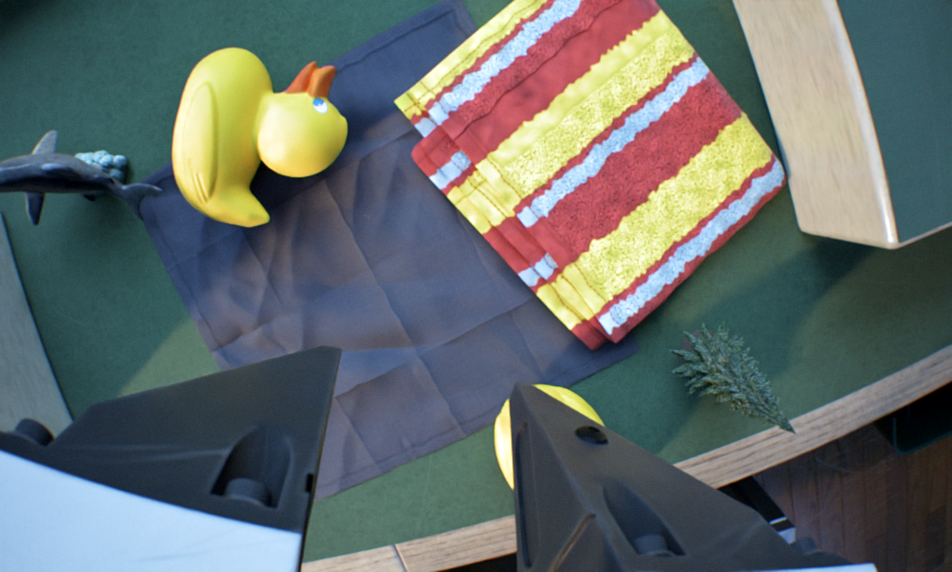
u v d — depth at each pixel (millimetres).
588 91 309
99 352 360
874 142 227
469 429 356
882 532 1022
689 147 311
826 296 336
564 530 83
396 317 346
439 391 353
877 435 989
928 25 214
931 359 340
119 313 355
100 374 363
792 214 330
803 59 258
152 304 353
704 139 310
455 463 361
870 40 217
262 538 53
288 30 325
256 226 342
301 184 337
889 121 222
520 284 342
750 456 355
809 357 343
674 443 354
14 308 339
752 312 340
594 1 299
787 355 343
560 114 311
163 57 329
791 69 274
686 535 74
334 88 328
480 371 350
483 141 314
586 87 309
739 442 353
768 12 274
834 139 256
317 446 77
